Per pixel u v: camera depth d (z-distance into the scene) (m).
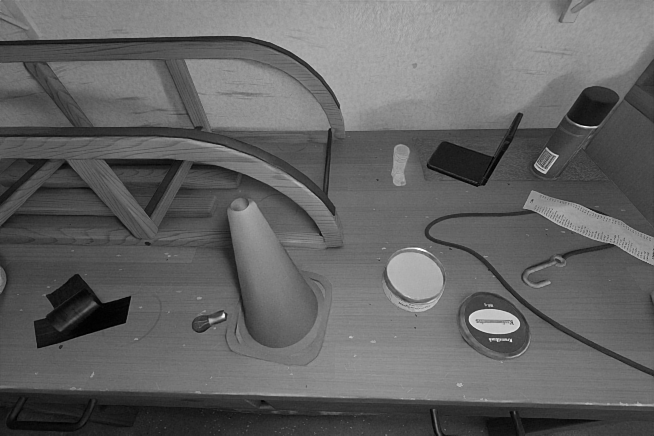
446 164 0.605
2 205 0.524
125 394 0.379
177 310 0.431
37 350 0.400
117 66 0.631
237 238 0.262
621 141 0.653
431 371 0.367
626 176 0.641
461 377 0.361
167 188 0.537
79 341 0.406
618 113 0.660
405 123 0.715
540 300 0.422
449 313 0.414
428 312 0.416
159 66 0.629
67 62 0.628
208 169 0.641
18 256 0.505
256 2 0.536
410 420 0.986
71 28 0.578
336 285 0.448
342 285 0.448
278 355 0.381
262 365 0.378
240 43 0.529
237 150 0.344
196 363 0.382
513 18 0.543
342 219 0.534
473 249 0.482
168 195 0.532
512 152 0.638
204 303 0.437
